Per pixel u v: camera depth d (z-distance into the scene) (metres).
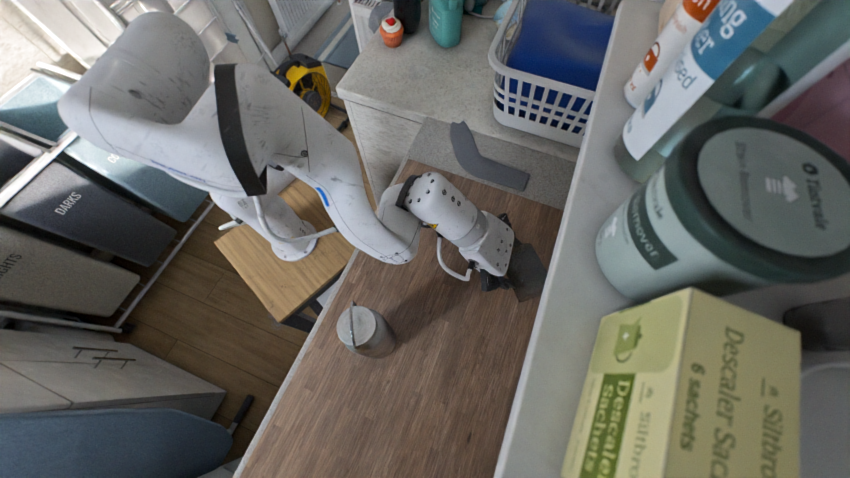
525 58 0.790
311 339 0.653
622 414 0.194
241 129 0.315
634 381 0.197
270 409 0.601
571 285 0.292
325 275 0.850
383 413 0.597
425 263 0.718
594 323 0.278
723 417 0.157
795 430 0.156
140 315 1.549
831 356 0.269
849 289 0.293
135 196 1.412
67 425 0.695
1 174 1.152
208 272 1.640
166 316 1.548
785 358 0.169
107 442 0.784
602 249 0.288
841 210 0.183
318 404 0.602
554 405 0.252
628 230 0.247
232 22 1.761
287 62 1.630
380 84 0.946
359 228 0.439
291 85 1.638
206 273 1.637
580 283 0.293
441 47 1.014
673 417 0.157
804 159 0.197
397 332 0.657
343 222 0.440
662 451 0.153
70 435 0.706
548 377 0.261
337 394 0.609
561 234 0.315
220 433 1.143
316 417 0.594
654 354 0.189
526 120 0.827
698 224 0.183
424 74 0.964
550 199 0.792
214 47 1.715
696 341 0.172
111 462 0.808
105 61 0.318
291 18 2.118
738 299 0.288
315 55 2.288
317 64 1.726
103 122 0.300
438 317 0.670
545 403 0.253
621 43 0.427
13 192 0.970
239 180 0.337
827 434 0.237
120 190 1.428
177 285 1.611
